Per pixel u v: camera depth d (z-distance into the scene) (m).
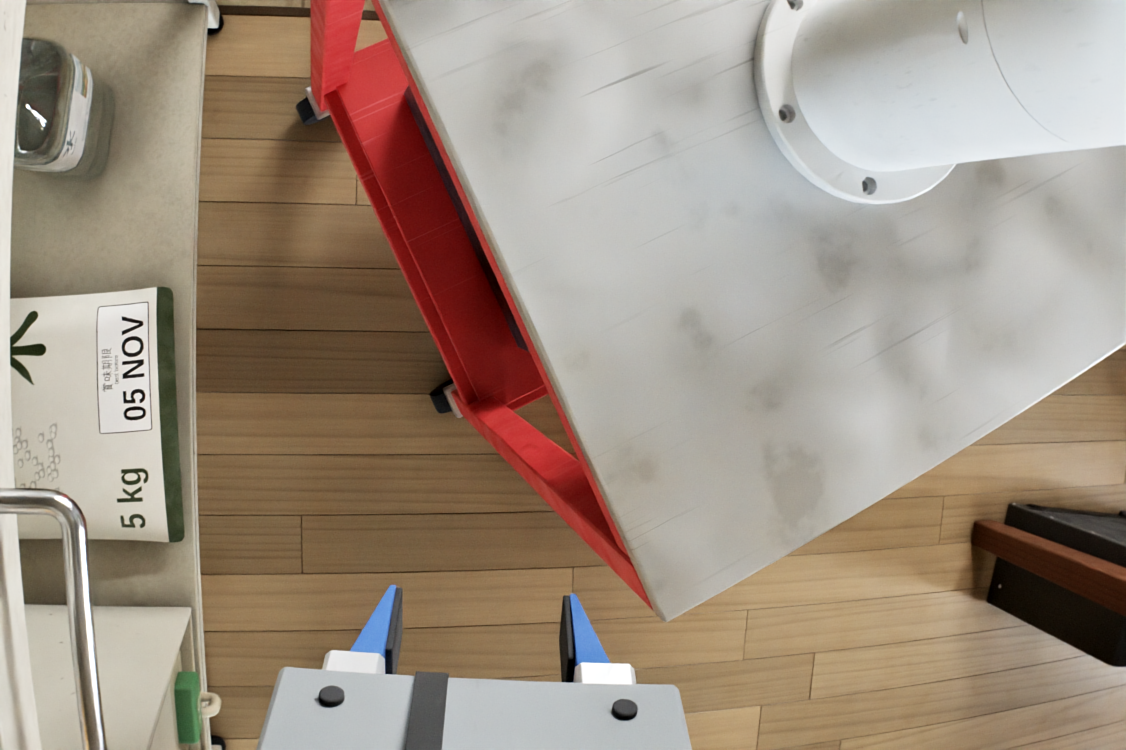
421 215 0.959
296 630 1.195
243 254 1.130
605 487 0.457
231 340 1.138
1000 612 1.450
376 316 1.176
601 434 0.453
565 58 0.430
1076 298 0.511
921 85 0.355
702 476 0.467
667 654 1.316
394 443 1.197
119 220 0.962
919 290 0.485
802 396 0.475
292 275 1.147
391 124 0.942
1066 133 0.312
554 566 1.263
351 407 1.180
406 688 0.227
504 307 0.959
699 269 0.456
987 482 1.413
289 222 1.139
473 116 0.423
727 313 0.461
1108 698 1.541
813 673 1.376
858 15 0.387
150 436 0.953
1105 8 0.251
